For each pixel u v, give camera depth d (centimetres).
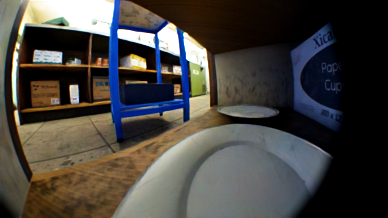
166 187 6.4
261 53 28.8
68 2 177.3
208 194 5.6
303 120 10.8
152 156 12.9
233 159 9.0
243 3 12.0
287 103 22.3
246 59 34.0
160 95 53.8
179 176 7.7
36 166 16.4
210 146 12.1
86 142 37.1
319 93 7.4
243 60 35.1
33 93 61.6
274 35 18.8
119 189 7.2
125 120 72.8
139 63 145.6
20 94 47.3
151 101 51.5
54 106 71.6
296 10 7.2
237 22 18.3
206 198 5.3
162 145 15.8
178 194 5.8
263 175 5.3
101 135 45.6
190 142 12.9
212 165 9.0
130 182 8.2
